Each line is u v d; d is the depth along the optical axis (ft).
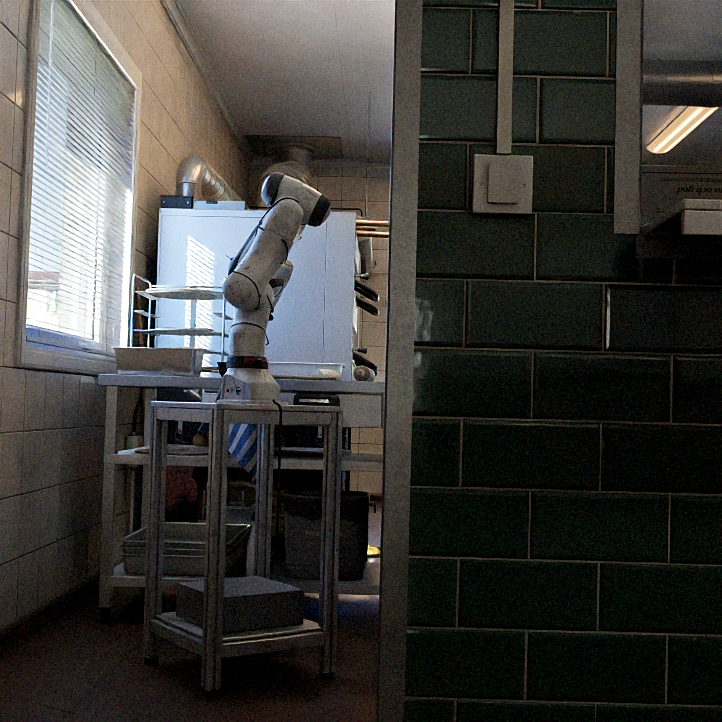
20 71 10.334
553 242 4.864
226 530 13.846
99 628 11.612
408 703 4.789
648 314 4.839
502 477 4.822
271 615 9.673
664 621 4.779
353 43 18.945
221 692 9.199
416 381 4.850
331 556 9.766
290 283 15.809
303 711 8.700
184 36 18.358
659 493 4.812
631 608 4.786
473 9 4.924
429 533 4.820
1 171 9.904
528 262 4.863
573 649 4.782
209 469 9.148
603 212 4.870
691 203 4.197
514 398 4.837
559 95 4.891
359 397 11.810
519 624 4.793
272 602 9.682
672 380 4.833
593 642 4.782
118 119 14.352
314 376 12.026
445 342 4.855
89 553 13.340
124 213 14.878
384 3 17.008
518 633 4.794
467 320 4.859
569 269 4.856
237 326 9.981
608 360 4.834
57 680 9.419
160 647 10.808
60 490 12.043
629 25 4.891
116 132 14.219
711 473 4.802
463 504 4.821
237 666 10.124
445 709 4.784
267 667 10.120
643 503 4.804
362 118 23.908
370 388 11.772
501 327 4.852
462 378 4.846
